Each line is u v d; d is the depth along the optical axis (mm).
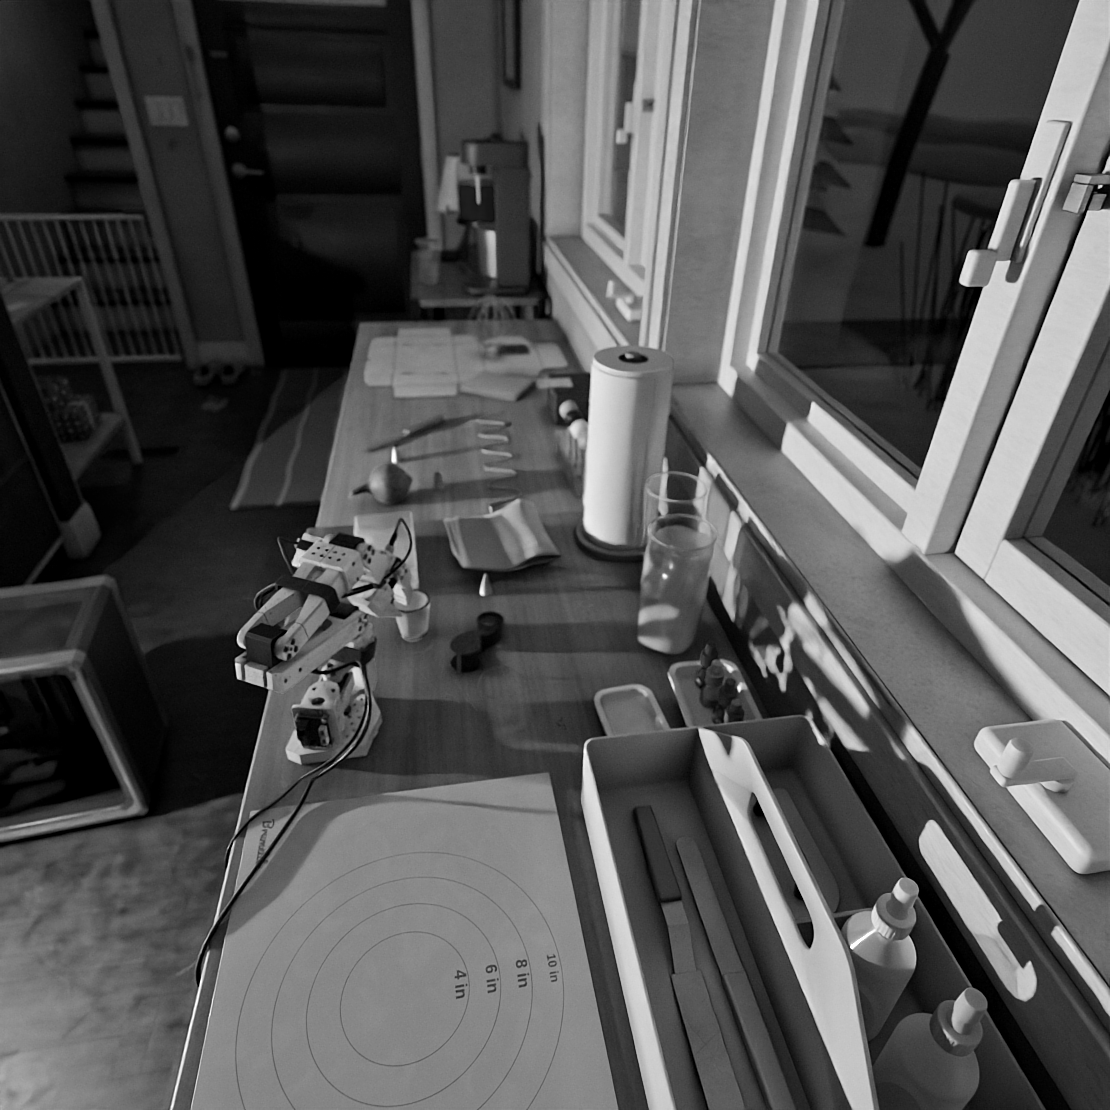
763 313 1153
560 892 661
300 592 713
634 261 1811
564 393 1582
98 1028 1277
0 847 1560
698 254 1147
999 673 657
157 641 2119
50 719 1649
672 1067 546
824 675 734
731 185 1098
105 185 4641
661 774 751
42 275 4217
